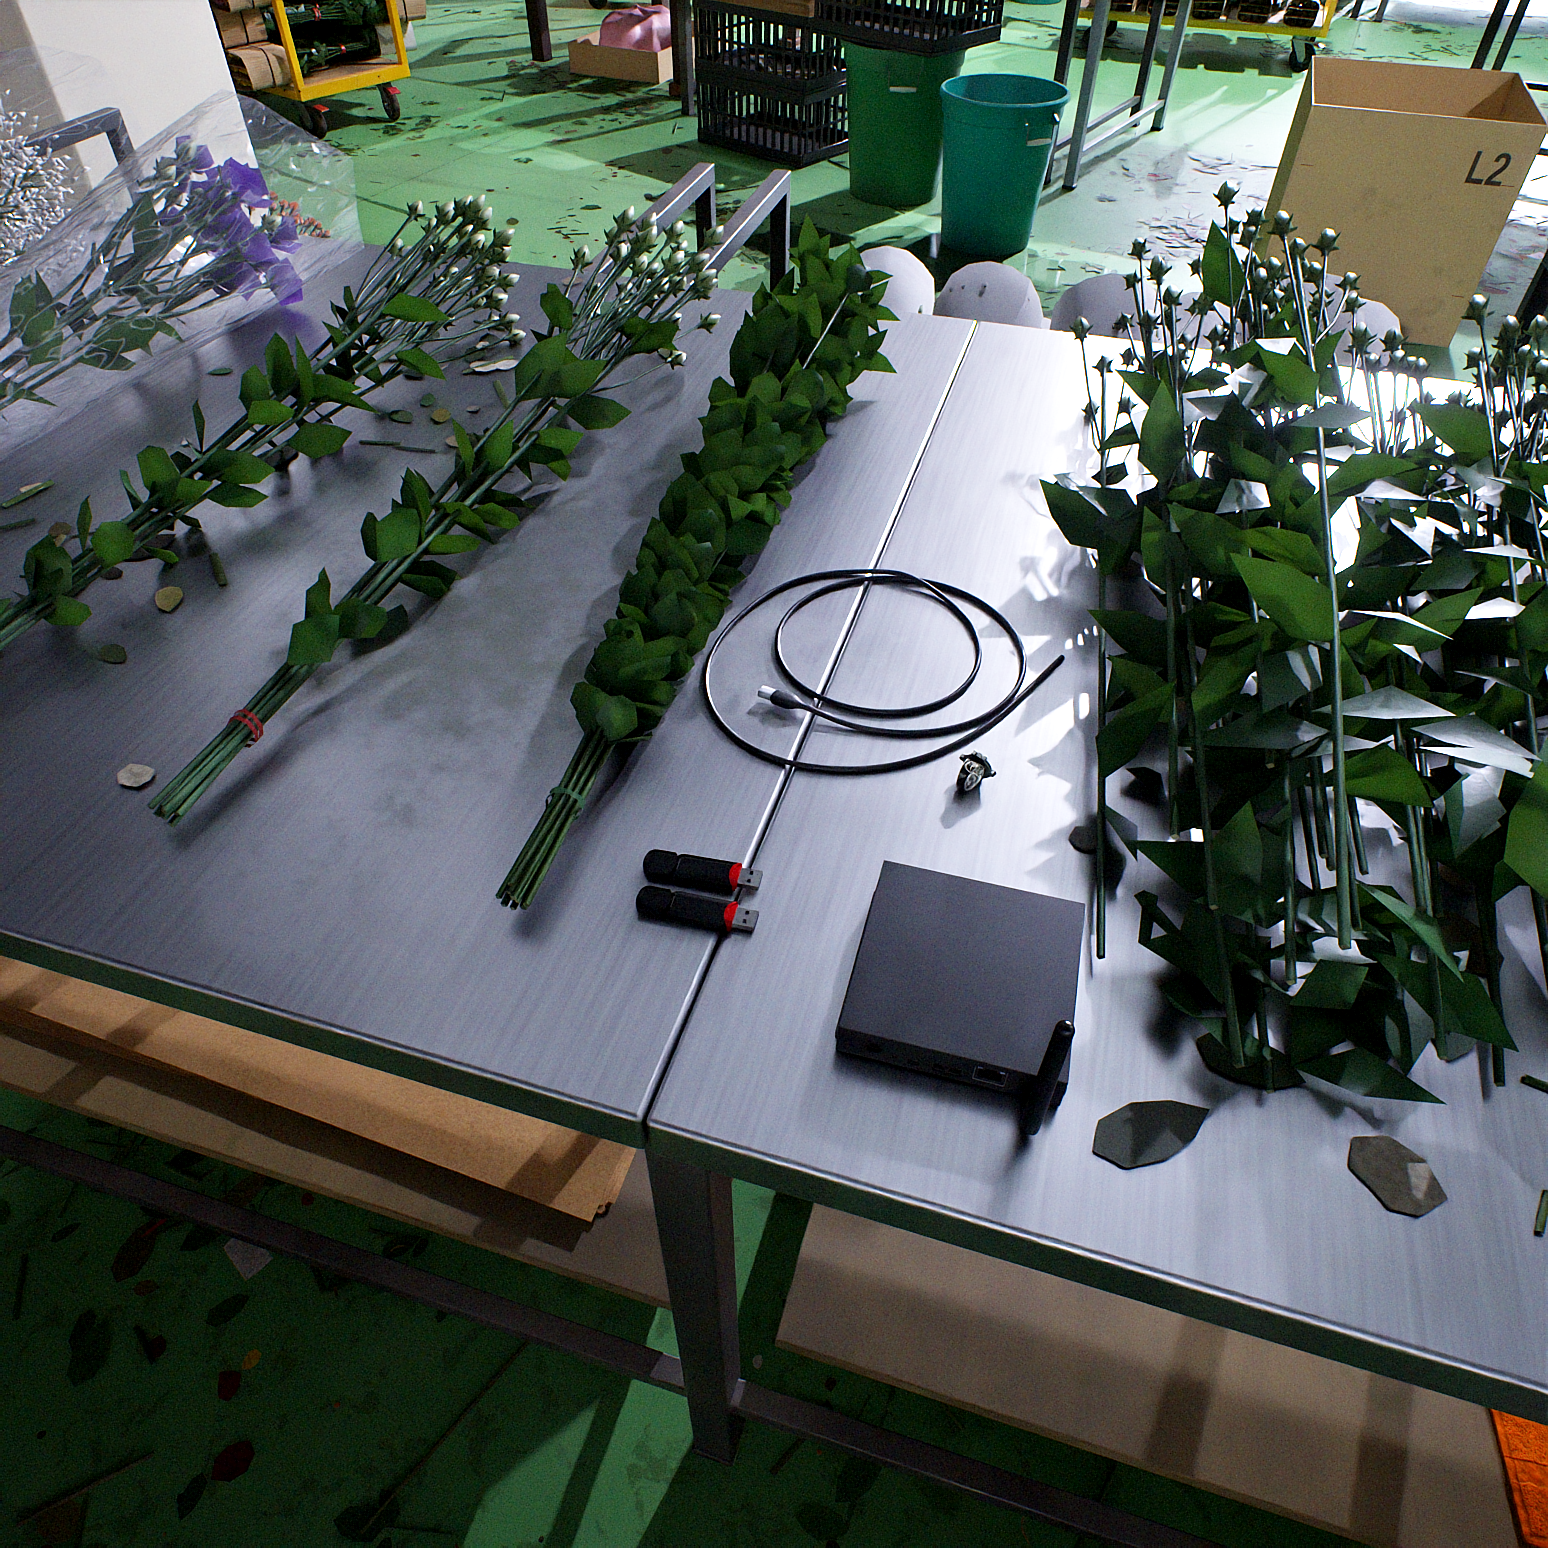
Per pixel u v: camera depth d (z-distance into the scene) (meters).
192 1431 1.109
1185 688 0.702
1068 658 0.790
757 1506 1.067
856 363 1.020
